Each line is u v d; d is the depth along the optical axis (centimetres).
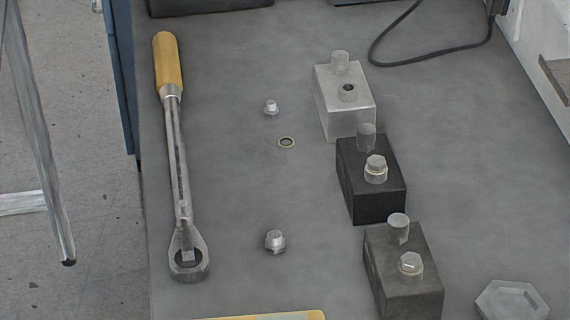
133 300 212.6
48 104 267.5
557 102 119.2
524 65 128.8
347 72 120.6
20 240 227.3
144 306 211.2
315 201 110.6
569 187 111.6
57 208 208.5
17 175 245.0
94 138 255.8
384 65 128.7
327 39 135.8
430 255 97.0
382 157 104.9
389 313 94.4
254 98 125.6
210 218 108.7
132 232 228.7
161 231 107.3
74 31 295.3
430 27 137.7
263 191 112.0
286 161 116.0
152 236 106.7
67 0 309.2
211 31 137.9
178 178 110.4
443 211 108.9
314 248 104.9
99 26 297.2
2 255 223.7
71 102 268.0
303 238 106.1
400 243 97.9
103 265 220.7
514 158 115.7
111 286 215.8
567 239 105.3
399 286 93.9
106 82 274.8
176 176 110.7
